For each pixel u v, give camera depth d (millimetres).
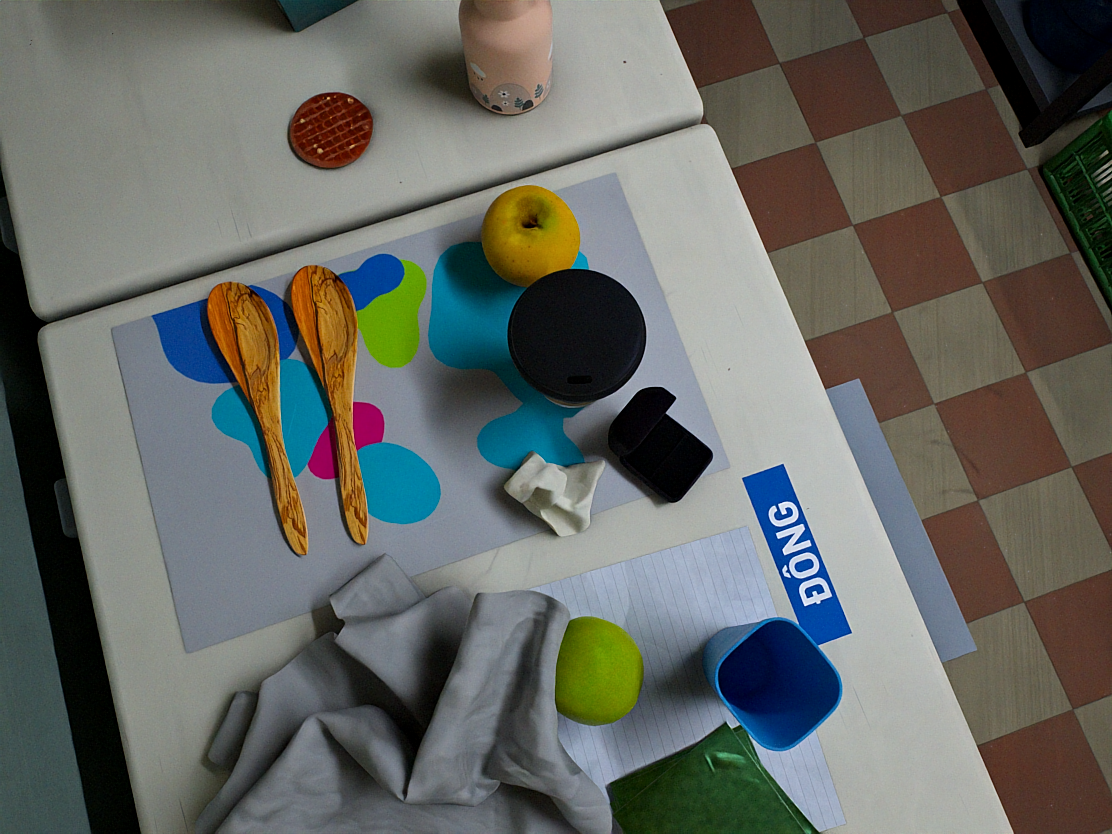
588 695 457
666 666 524
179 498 545
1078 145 1447
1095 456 1441
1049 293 1508
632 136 617
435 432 556
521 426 558
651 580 536
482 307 576
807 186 1553
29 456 665
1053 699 1350
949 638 547
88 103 611
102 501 546
